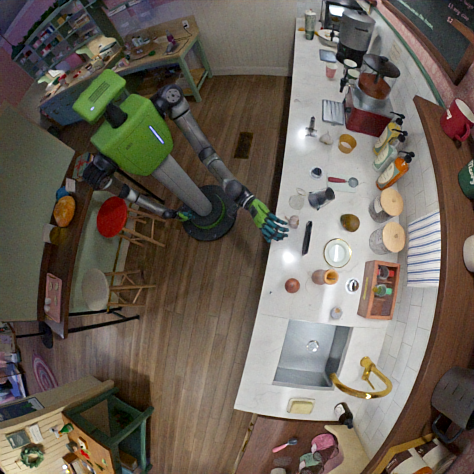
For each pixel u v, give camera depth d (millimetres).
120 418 1363
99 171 660
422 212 589
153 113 677
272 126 2024
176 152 2152
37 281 946
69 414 884
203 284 1786
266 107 2099
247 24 1502
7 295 680
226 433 1403
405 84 609
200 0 1193
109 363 1753
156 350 1715
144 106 624
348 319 733
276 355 751
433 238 435
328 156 898
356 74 894
